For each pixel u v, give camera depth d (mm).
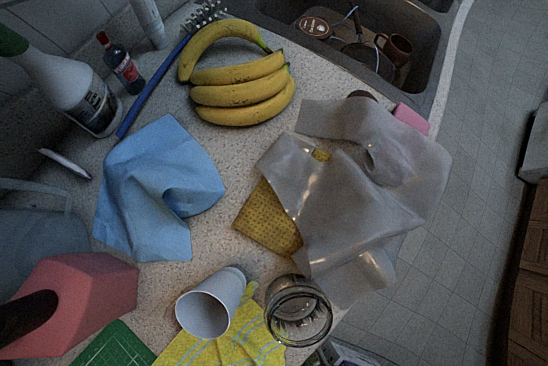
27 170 328
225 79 340
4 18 242
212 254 324
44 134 323
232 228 335
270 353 281
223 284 186
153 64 407
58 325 172
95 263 235
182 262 319
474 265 1167
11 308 154
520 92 1594
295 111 387
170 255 317
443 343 1034
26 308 157
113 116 348
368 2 593
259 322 298
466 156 1377
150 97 387
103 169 339
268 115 357
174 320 291
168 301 300
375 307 1113
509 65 1683
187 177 292
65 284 182
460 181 1325
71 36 289
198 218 337
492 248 1199
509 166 1377
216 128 374
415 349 1025
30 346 170
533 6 1913
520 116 1518
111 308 223
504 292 1120
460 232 1231
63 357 265
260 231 324
